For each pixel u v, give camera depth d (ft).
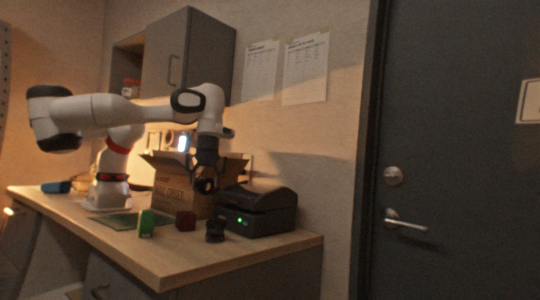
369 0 3.394
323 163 3.586
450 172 2.914
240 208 3.344
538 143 2.587
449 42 3.036
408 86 3.242
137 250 2.455
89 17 9.062
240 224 3.120
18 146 8.057
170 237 2.870
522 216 2.604
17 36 8.069
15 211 5.152
